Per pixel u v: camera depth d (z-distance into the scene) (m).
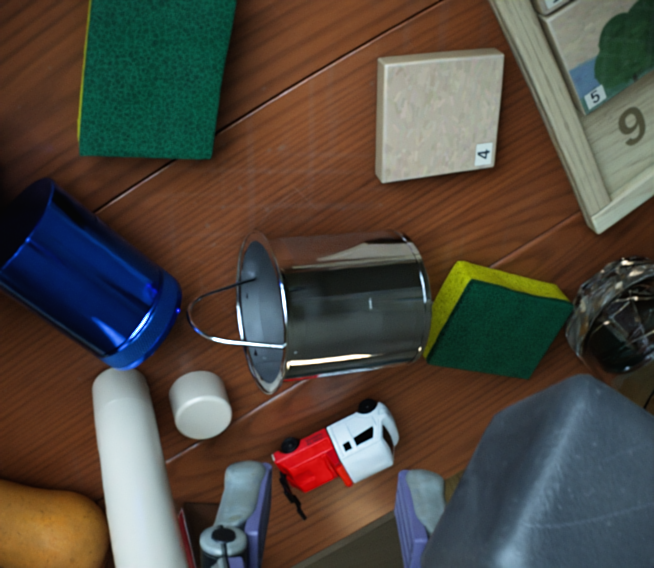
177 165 0.362
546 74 0.381
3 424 0.412
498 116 0.389
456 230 0.436
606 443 0.076
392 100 0.366
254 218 0.392
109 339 0.341
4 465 0.428
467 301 0.436
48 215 0.310
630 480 0.075
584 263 0.483
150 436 0.378
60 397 0.414
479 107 0.383
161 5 0.295
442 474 0.557
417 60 0.359
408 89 0.365
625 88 0.398
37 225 0.306
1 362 0.390
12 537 0.398
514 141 0.415
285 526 0.536
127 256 0.342
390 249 0.377
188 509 0.496
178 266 0.393
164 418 0.446
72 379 0.410
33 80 0.317
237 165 0.372
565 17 0.362
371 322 0.363
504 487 0.077
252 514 0.205
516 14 0.357
